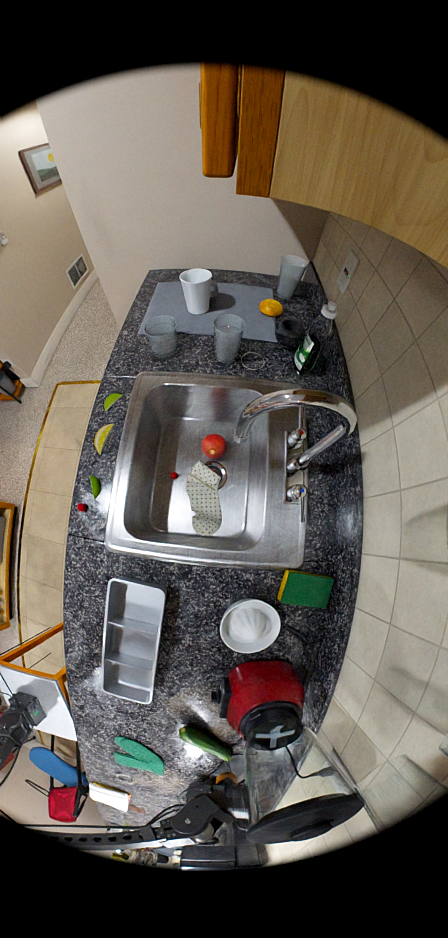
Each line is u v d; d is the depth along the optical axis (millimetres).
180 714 366
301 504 437
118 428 544
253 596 449
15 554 1309
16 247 857
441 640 139
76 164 238
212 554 471
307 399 228
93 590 451
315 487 505
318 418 547
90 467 521
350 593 359
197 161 295
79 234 1420
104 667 364
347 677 281
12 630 1150
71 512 495
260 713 249
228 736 342
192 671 403
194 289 533
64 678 459
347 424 260
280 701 270
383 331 319
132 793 235
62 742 847
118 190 378
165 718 361
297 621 431
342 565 413
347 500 439
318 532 480
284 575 450
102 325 1796
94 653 409
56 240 1192
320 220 443
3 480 1447
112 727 343
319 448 361
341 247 393
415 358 249
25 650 583
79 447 1502
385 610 263
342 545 430
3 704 900
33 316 1354
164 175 342
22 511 1387
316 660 394
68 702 412
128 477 513
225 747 319
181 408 682
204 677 399
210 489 672
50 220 990
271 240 570
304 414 545
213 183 375
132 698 343
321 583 422
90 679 387
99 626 429
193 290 536
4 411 1602
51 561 1307
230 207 461
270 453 523
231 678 365
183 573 463
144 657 410
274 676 335
